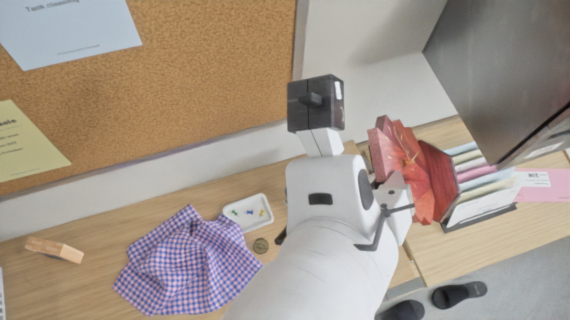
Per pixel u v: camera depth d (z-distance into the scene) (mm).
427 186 594
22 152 645
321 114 307
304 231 308
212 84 645
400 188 397
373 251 285
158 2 474
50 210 890
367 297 281
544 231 1063
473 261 1030
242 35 567
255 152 955
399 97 934
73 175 760
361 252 291
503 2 551
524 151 605
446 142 1174
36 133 614
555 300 1821
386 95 904
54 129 622
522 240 1053
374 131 458
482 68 631
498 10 564
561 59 487
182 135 755
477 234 1060
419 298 1824
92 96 583
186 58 573
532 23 514
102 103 604
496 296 1828
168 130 725
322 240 294
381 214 321
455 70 699
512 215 1082
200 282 913
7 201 797
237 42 577
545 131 551
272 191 1009
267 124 811
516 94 577
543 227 1068
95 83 561
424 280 1011
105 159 747
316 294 247
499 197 1024
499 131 634
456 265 1025
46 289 906
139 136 714
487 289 1841
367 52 728
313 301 242
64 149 678
